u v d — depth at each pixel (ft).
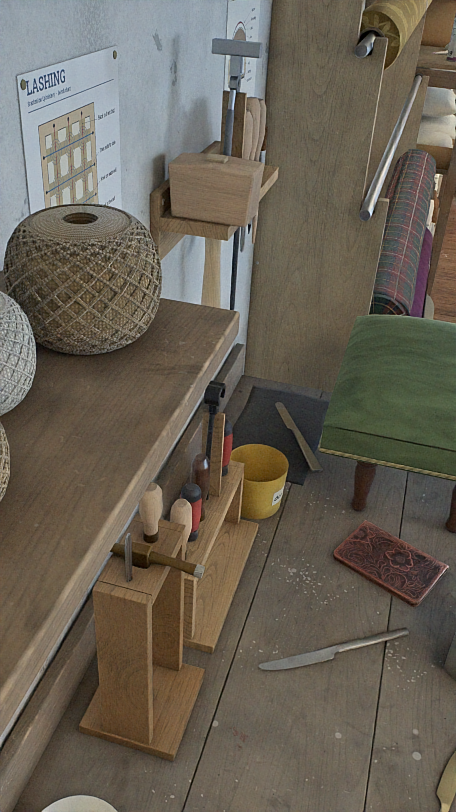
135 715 2.922
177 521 3.149
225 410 5.165
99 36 2.413
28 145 2.113
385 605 3.765
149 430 1.497
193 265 3.996
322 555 4.038
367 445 3.815
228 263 4.763
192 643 3.463
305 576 3.903
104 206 1.754
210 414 3.387
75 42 2.268
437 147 9.916
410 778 3.011
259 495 4.123
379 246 5.140
